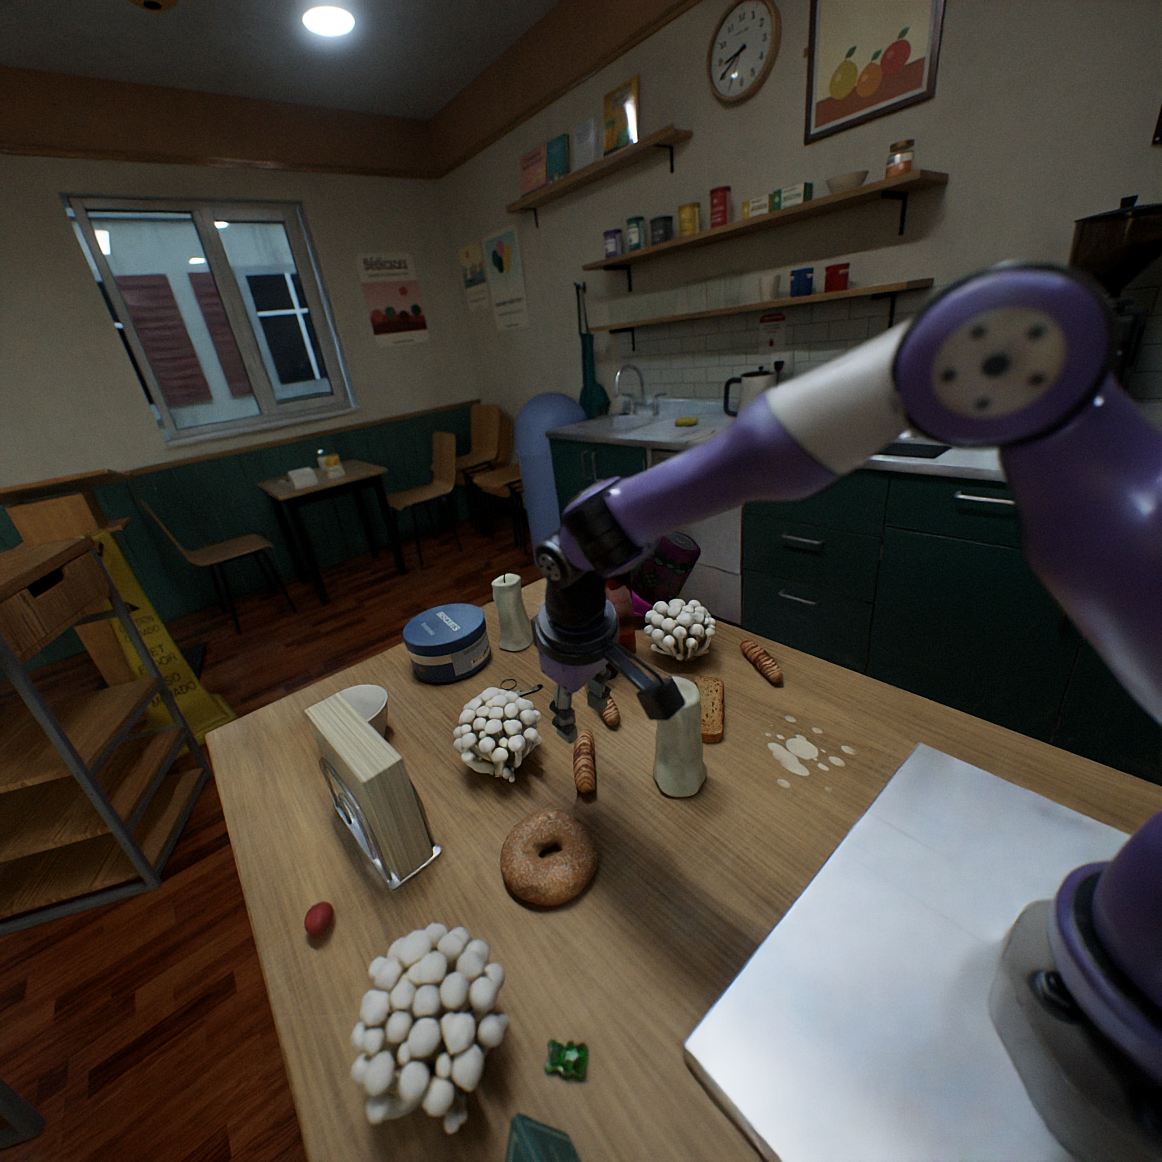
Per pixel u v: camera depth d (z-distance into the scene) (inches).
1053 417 7.28
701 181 90.94
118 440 118.17
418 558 150.59
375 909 18.15
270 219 127.54
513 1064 13.77
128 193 109.99
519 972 15.76
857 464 9.16
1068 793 18.79
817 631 76.97
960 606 61.03
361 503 148.94
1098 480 7.43
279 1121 40.99
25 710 66.48
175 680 82.84
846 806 19.46
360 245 139.69
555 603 15.28
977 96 62.09
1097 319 6.69
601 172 102.19
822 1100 11.89
